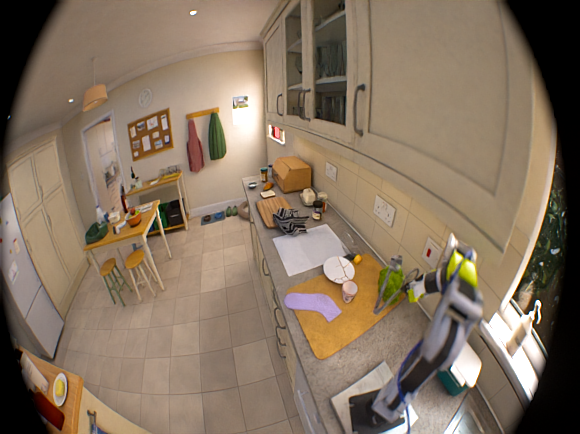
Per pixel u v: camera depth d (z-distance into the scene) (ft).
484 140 0.525
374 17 1.054
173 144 8.624
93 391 2.211
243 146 10.124
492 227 0.540
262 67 8.540
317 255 3.140
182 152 9.004
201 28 4.830
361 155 1.795
